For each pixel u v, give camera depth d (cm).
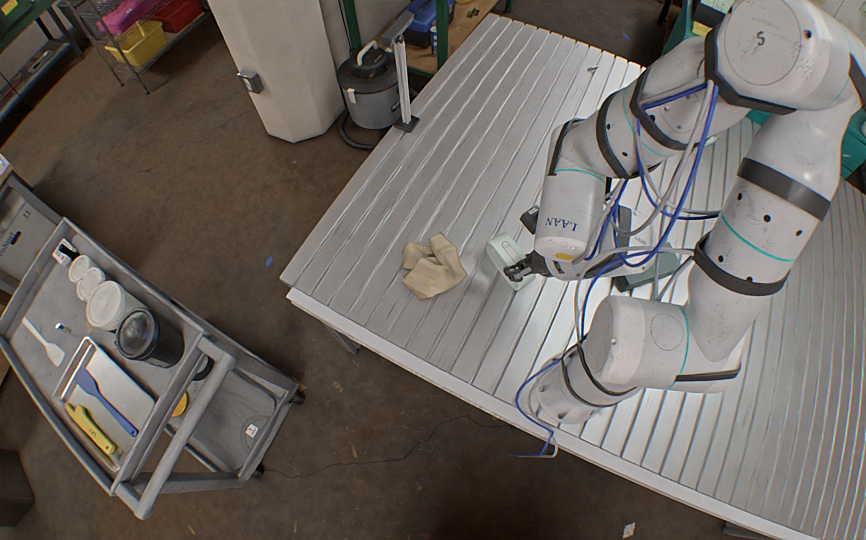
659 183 108.3
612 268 58.2
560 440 79.6
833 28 19.7
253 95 191.6
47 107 263.0
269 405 138.7
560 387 72.6
